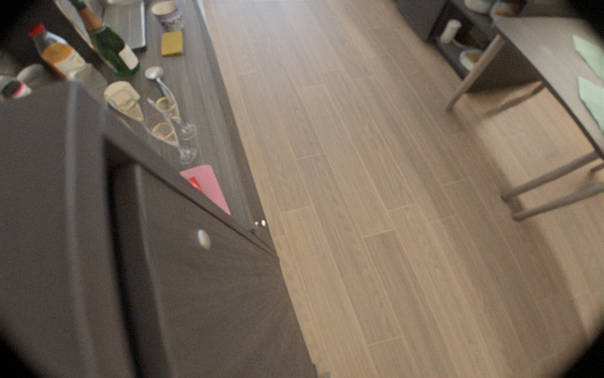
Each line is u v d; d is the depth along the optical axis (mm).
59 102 142
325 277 1492
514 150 1774
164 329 164
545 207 1341
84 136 145
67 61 777
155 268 182
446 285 1464
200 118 825
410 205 1640
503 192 1663
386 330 1385
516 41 1159
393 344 1357
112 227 213
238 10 2343
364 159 1760
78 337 98
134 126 819
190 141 795
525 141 1801
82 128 145
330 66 2061
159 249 198
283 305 907
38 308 101
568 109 1027
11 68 802
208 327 232
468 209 1625
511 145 1789
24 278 106
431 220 1604
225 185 742
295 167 1744
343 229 1591
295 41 2170
